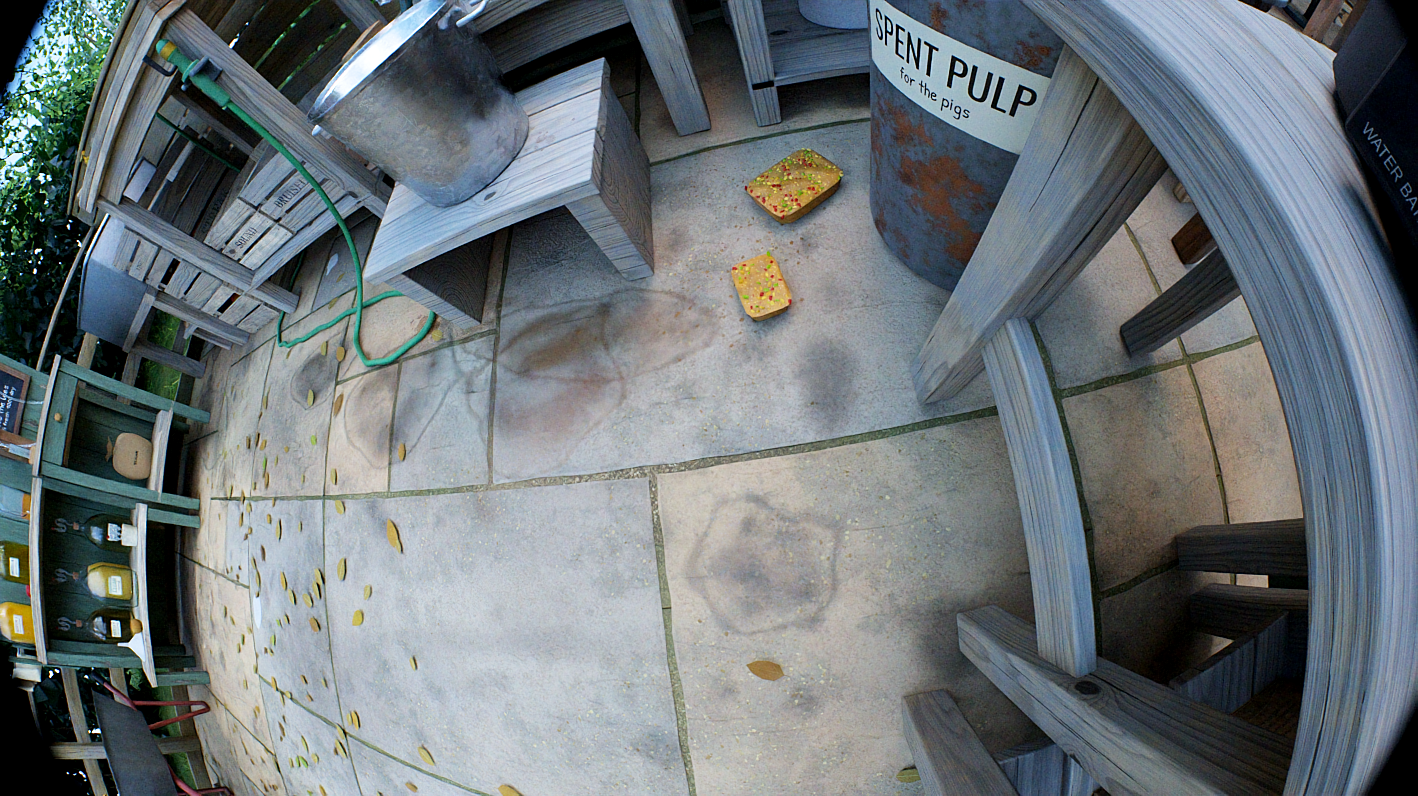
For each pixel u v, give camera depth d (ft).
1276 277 0.167
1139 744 0.342
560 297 2.413
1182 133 0.229
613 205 1.818
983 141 1.034
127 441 2.492
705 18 3.183
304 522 2.454
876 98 1.371
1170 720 0.343
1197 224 1.423
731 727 1.522
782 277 2.009
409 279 1.920
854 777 1.330
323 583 2.246
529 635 1.841
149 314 3.349
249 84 1.244
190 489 3.414
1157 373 1.535
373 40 1.250
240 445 3.105
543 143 1.693
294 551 2.409
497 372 2.364
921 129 1.198
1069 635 0.713
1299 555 0.545
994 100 0.878
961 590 1.516
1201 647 1.039
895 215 1.756
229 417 3.380
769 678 1.558
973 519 1.597
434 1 1.216
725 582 1.747
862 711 1.438
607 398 2.139
